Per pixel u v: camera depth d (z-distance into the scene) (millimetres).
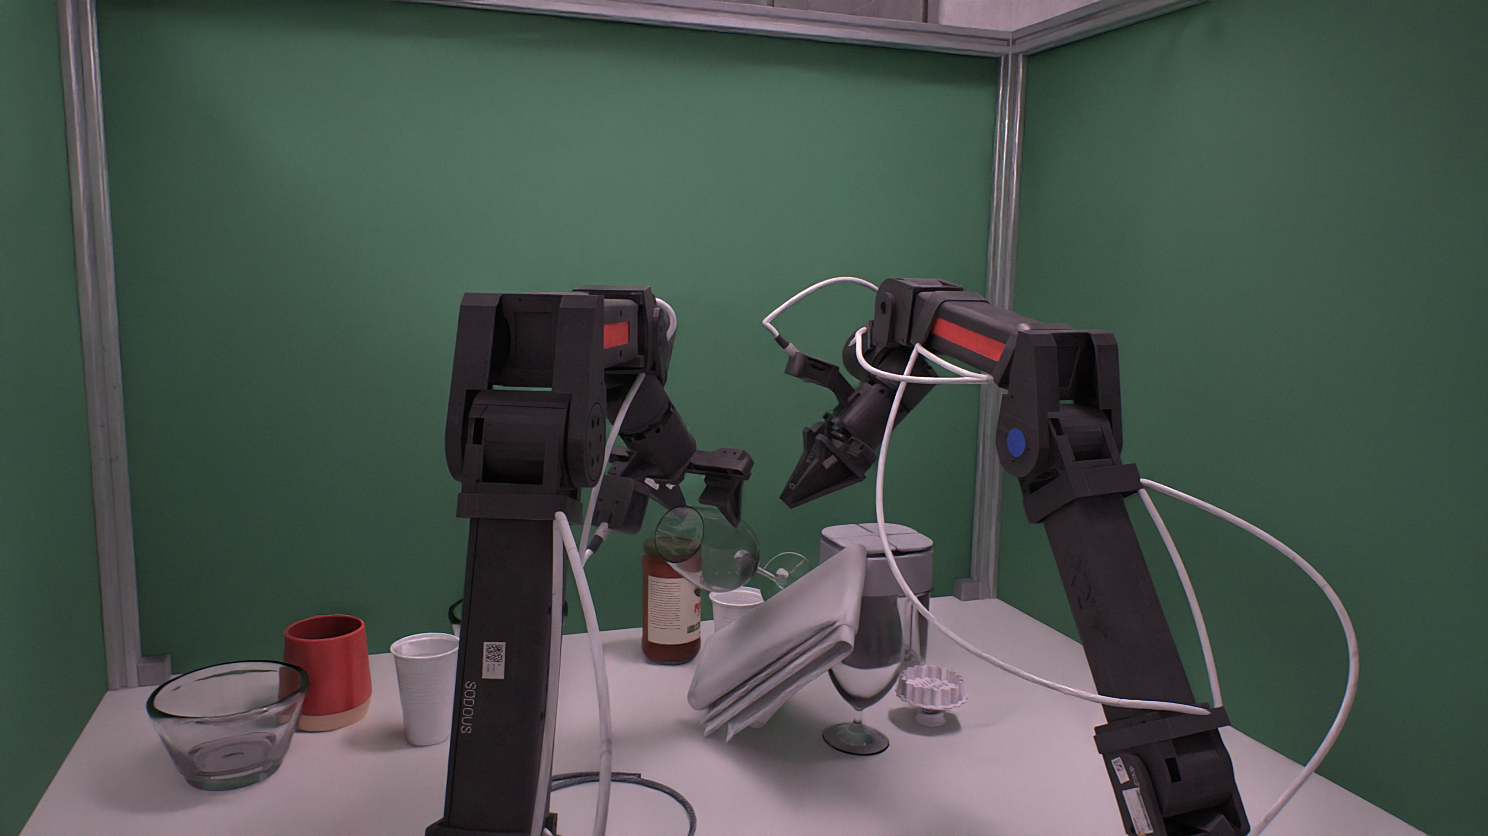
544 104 1251
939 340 964
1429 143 889
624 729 1087
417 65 1198
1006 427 848
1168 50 1175
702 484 1389
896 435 1476
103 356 1110
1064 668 1274
